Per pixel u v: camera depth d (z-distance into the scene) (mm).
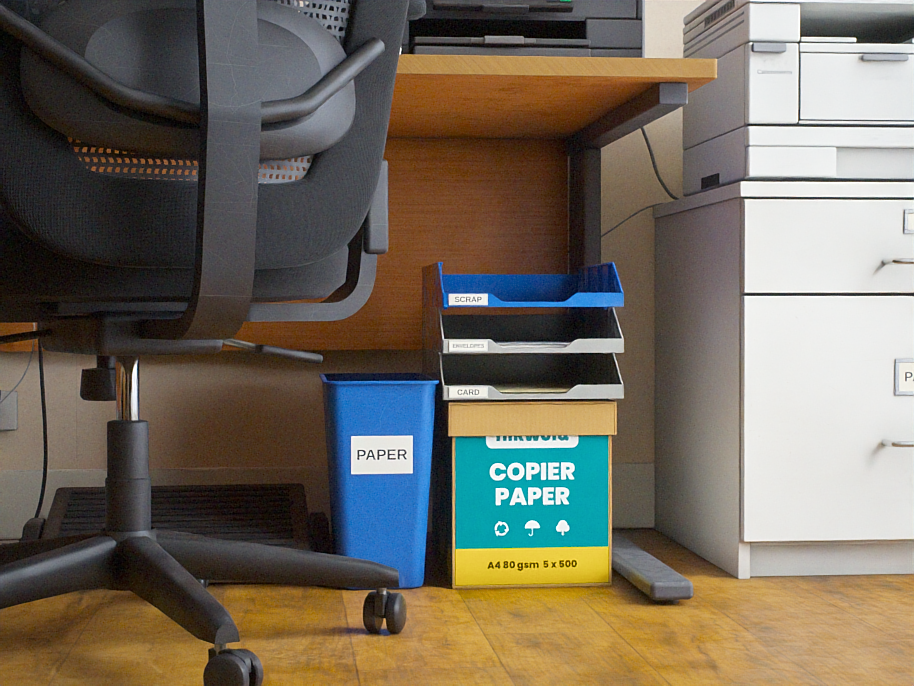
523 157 2875
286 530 2402
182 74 1665
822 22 2541
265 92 1708
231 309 1655
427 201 2859
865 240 2393
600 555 2342
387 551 2309
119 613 2141
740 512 2402
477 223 2869
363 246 2009
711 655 1874
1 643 1951
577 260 2819
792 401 2387
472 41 2430
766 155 2374
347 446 2290
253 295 1807
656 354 2928
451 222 2864
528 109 2460
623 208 2958
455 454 2317
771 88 2373
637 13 2520
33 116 1627
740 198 2392
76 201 1633
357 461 2293
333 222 1775
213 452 2890
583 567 2340
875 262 2396
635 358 2966
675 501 2790
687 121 2725
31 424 2856
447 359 2644
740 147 2409
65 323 1890
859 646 1925
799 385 2388
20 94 1625
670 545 2748
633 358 2966
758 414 2382
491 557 2326
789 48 2374
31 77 1612
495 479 2324
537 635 1990
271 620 2089
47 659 1861
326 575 1963
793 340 2385
